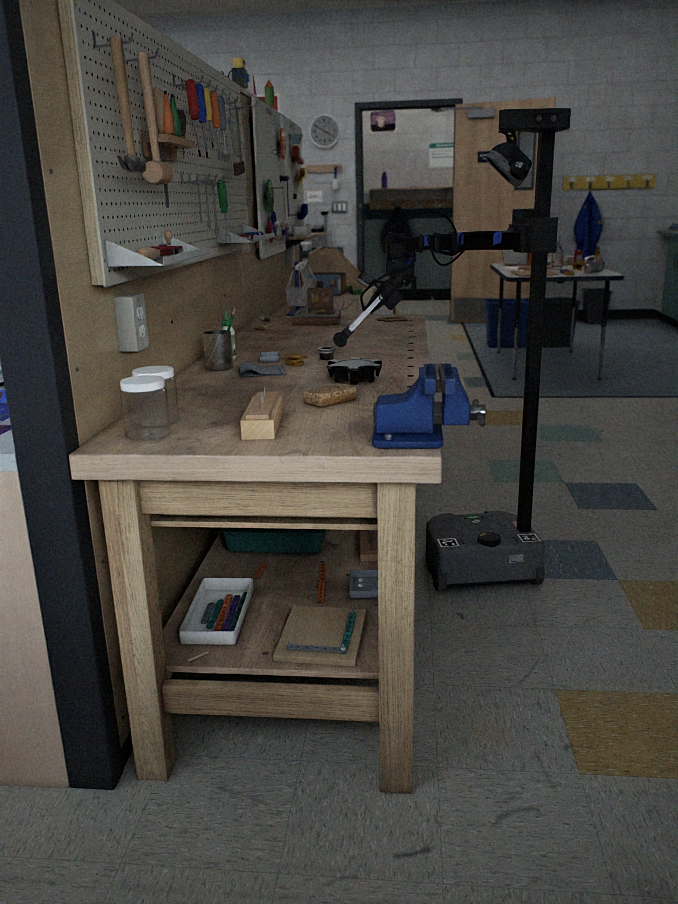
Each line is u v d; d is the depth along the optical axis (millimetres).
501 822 1531
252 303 3038
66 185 1393
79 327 1452
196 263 2241
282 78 7338
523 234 2203
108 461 1398
